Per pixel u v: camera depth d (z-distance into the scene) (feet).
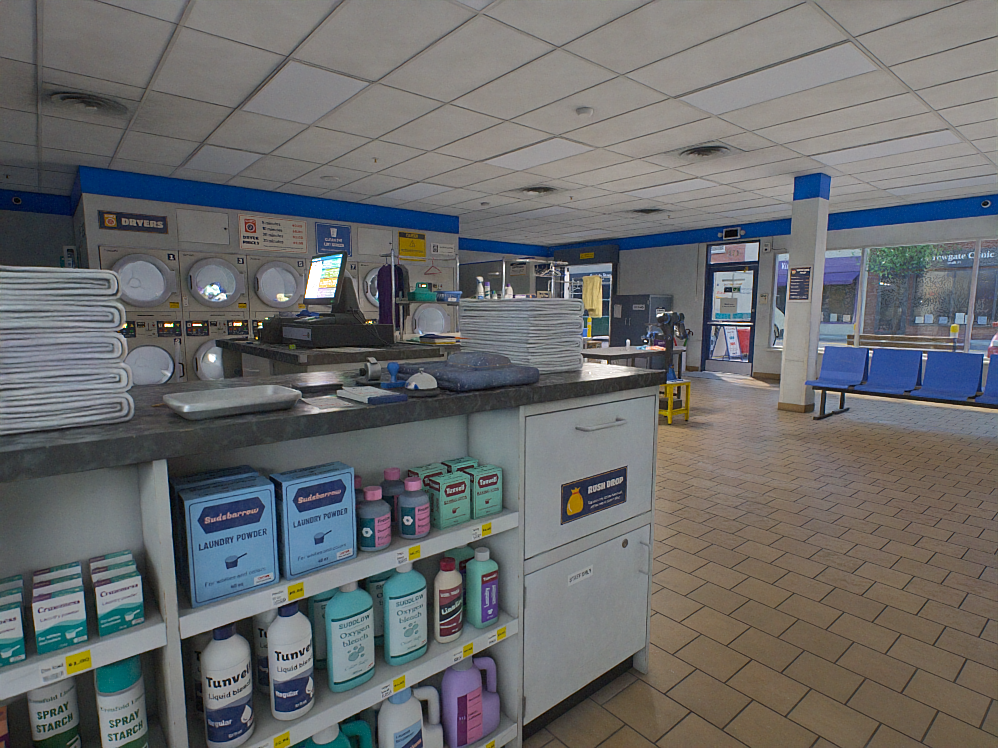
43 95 13.595
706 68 11.965
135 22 10.129
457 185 23.493
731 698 5.909
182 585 3.459
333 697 3.879
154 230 22.104
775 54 11.294
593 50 11.152
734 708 5.761
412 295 19.414
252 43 10.917
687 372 36.044
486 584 4.679
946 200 26.139
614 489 5.567
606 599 5.667
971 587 8.296
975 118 15.016
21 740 3.270
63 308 2.901
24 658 2.733
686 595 8.030
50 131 16.465
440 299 20.242
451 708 4.626
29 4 9.539
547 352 5.515
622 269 40.894
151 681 3.687
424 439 4.905
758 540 9.950
